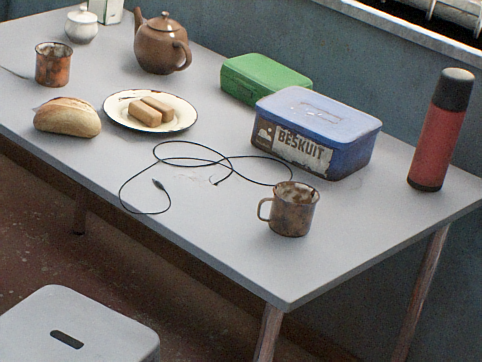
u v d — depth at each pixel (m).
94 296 3.217
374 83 2.650
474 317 2.662
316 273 2.067
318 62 2.751
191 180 2.319
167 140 2.462
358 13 2.592
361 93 2.687
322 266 2.089
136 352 1.973
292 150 2.406
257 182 2.333
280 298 1.988
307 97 2.490
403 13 2.577
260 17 2.840
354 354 2.983
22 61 2.741
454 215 2.319
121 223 3.516
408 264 2.752
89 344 1.979
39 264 3.327
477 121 2.484
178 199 2.247
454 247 2.637
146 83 2.706
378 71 2.631
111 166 2.336
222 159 2.401
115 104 2.548
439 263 2.537
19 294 3.188
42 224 3.519
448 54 2.456
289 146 2.407
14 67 2.706
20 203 3.614
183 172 2.345
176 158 2.390
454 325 2.712
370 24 2.605
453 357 2.746
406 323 2.630
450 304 2.700
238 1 2.876
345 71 2.701
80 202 3.418
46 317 2.033
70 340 1.983
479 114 2.475
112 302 3.201
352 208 2.287
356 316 2.933
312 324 3.060
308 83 2.625
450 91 2.247
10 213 3.555
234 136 2.511
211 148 2.451
